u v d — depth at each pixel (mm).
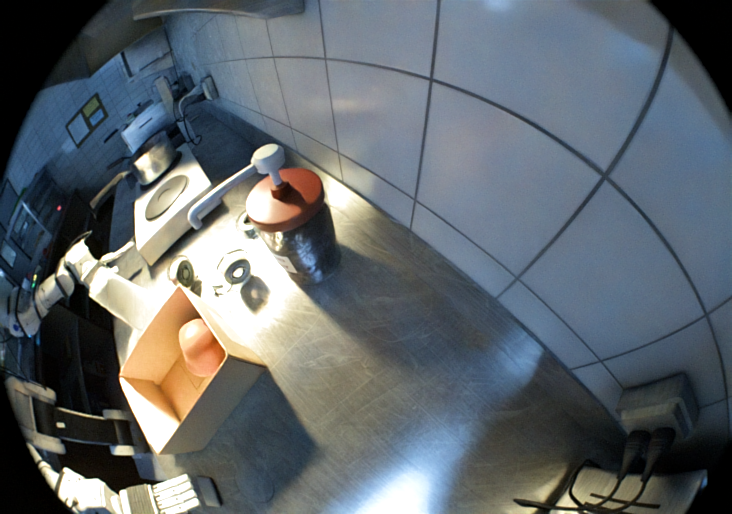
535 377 307
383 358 344
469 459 269
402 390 322
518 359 318
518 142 139
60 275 216
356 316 374
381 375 332
